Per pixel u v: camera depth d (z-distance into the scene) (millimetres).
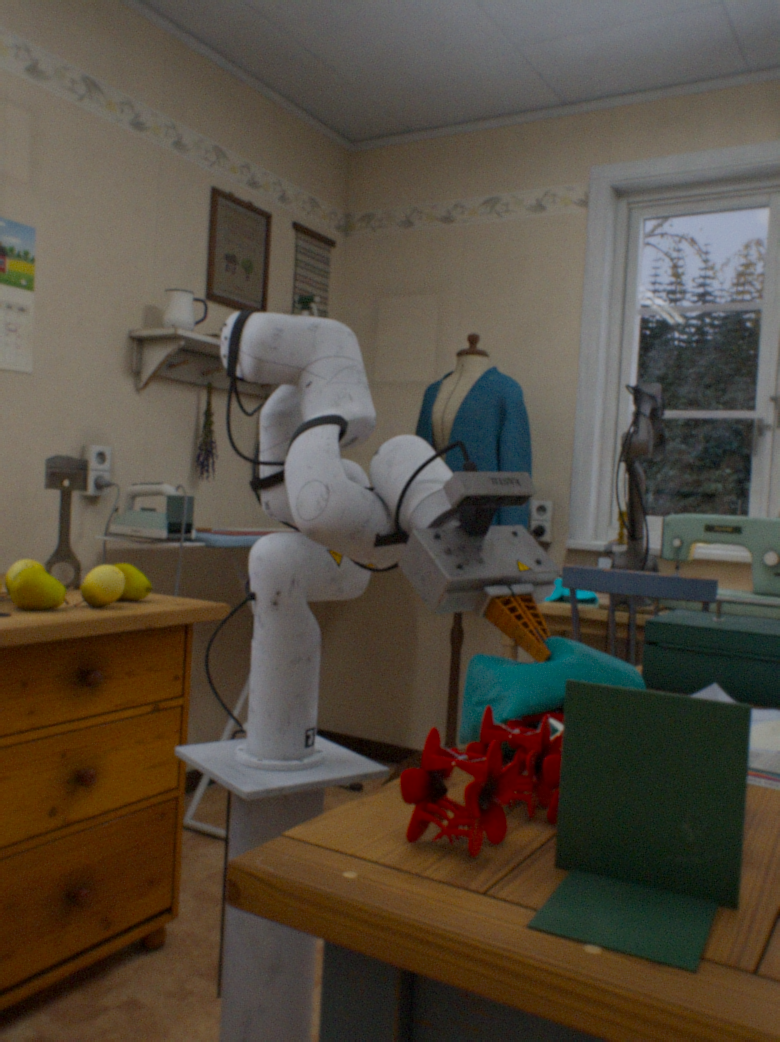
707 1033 419
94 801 1787
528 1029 529
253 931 1222
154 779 1924
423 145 3460
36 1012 1733
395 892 531
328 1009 580
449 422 2955
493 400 2909
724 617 1269
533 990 462
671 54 2778
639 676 826
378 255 3558
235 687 3219
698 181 3019
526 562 880
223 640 3148
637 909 522
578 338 3146
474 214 3349
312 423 995
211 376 2987
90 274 2564
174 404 2877
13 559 2405
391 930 505
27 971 1674
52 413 2483
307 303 3249
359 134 3526
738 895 532
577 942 482
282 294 3310
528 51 2809
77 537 2581
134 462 2748
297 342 1082
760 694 1120
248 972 1224
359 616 3592
